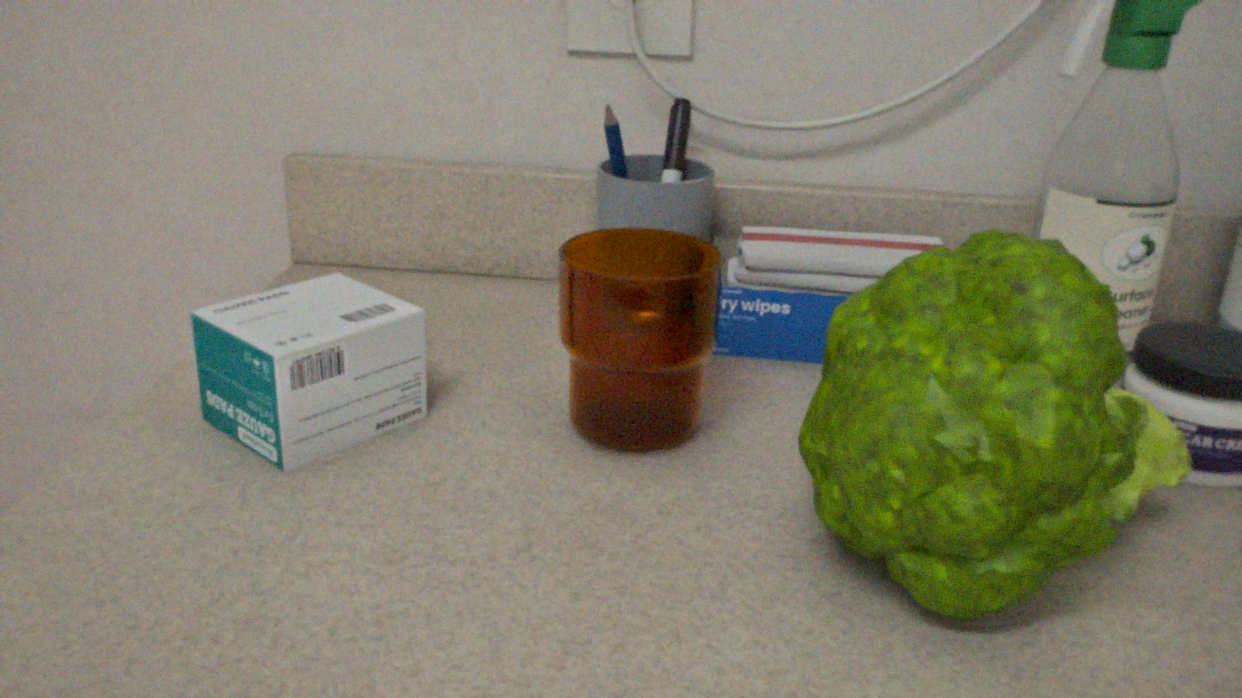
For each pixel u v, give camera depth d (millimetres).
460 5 732
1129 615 442
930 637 425
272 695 383
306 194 771
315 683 389
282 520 484
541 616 429
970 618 437
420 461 537
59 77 779
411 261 782
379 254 782
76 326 854
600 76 740
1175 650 422
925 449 389
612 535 483
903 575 424
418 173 757
